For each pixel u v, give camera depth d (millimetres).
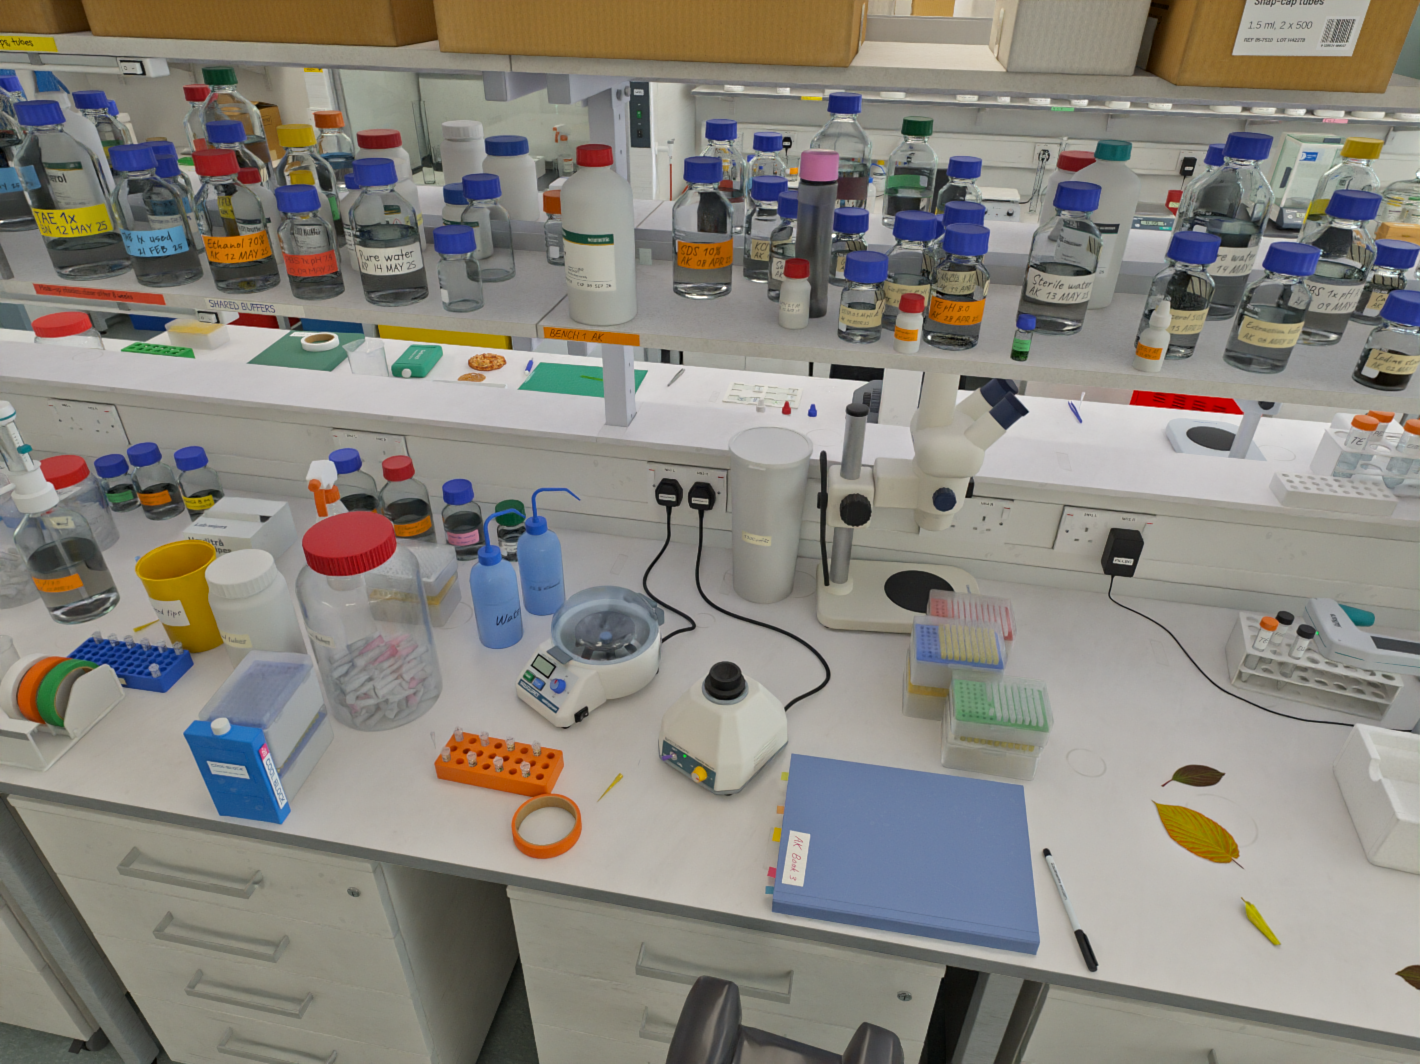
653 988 1222
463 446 1672
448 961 1488
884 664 1415
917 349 1107
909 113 4143
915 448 1346
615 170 1368
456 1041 1565
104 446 1838
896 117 4162
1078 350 1123
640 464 1621
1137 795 1201
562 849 1105
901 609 1486
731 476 1454
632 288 1167
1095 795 1200
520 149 1537
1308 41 793
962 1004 1591
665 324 1177
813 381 2347
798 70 953
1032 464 1509
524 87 1107
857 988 1133
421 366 2308
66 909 1486
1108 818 1169
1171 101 1202
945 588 1533
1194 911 1056
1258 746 1280
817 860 1072
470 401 1683
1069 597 1571
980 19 1230
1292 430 2146
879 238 1551
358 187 1291
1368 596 1491
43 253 1399
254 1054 1502
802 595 1564
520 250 1455
